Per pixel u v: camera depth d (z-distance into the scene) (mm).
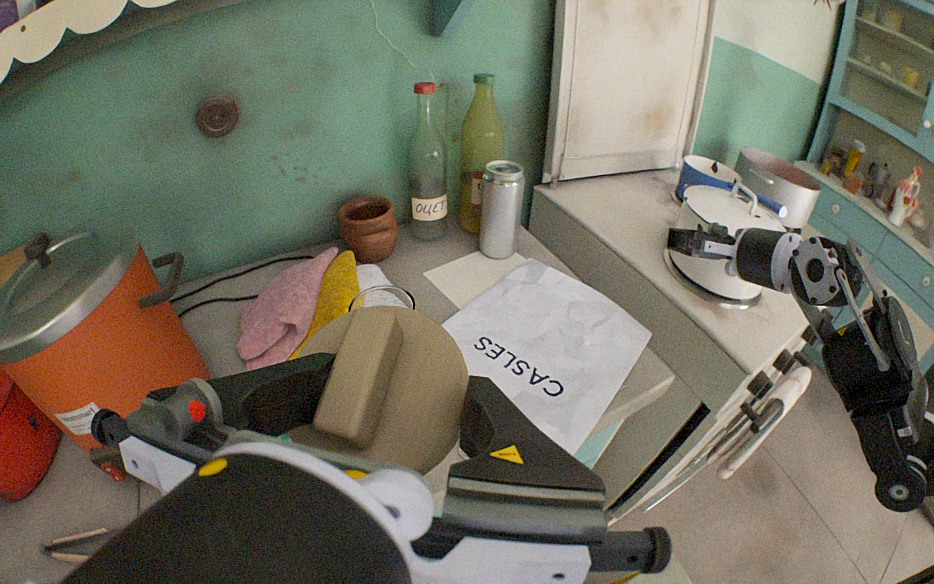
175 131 458
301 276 495
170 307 361
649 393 453
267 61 464
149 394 100
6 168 308
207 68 426
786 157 1305
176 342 350
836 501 905
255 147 539
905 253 868
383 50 530
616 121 754
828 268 207
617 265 639
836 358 221
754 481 1052
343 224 607
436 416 170
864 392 205
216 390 115
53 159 360
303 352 195
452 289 598
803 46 897
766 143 1158
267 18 421
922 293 812
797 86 1028
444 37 553
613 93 706
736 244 308
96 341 237
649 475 745
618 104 728
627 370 473
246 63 451
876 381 203
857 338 202
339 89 543
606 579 881
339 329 201
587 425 417
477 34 569
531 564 72
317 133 573
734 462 665
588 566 71
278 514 50
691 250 330
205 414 91
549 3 570
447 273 628
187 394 89
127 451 81
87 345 229
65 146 363
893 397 171
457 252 674
